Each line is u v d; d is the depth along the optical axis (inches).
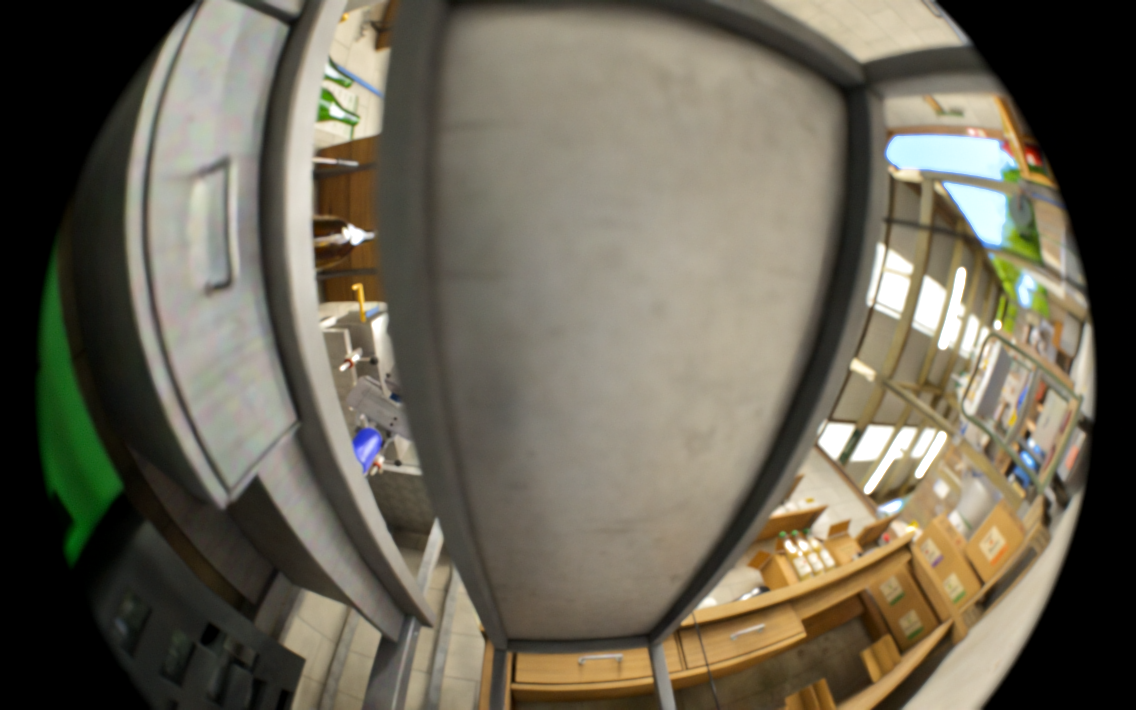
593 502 12.15
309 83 5.60
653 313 8.54
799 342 9.04
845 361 8.14
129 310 2.53
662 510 12.66
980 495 38.69
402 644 20.24
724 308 8.48
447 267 7.73
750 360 9.32
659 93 5.60
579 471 11.27
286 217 7.81
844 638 34.57
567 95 5.68
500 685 17.28
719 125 5.94
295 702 16.20
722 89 5.36
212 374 6.31
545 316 8.51
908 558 30.24
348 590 15.04
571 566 14.69
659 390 9.74
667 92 5.57
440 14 3.75
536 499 11.96
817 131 5.56
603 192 6.97
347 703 23.66
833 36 22.54
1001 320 80.69
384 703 14.22
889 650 20.05
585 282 8.09
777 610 28.98
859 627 35.39
